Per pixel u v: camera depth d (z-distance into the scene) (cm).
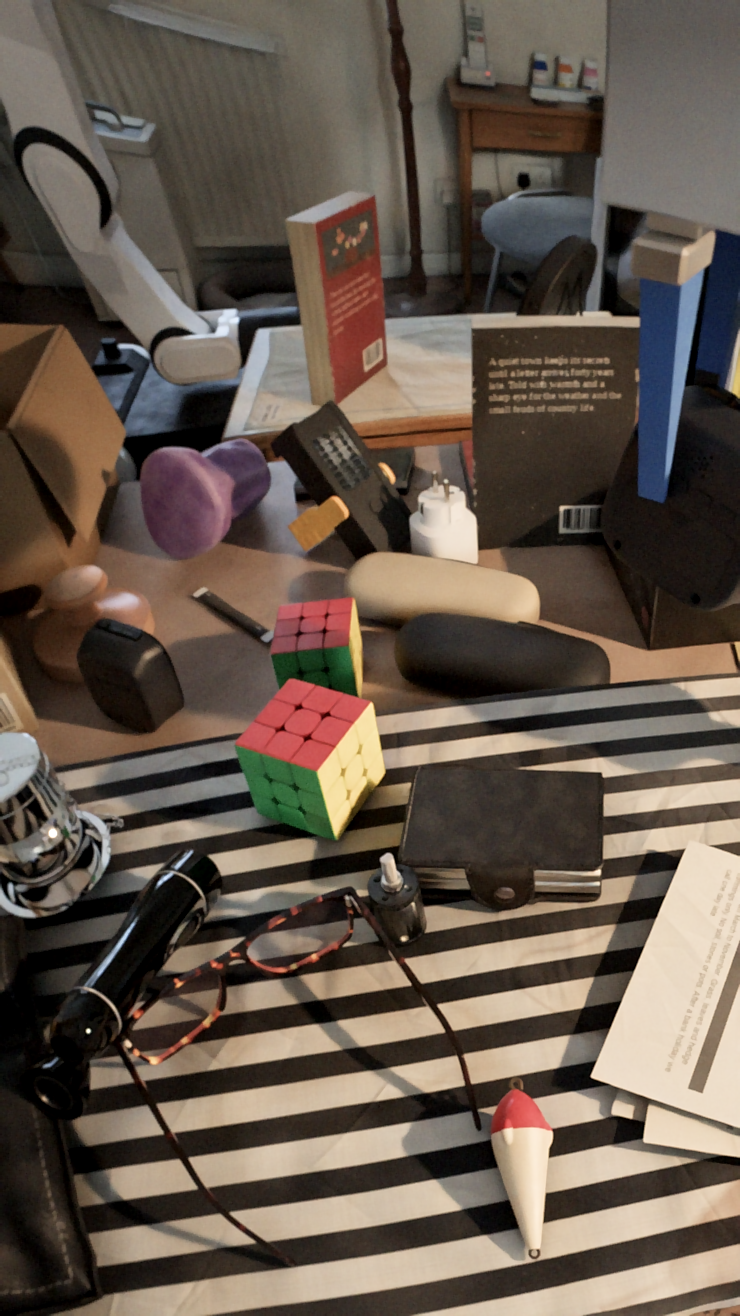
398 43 202.8
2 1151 31.8
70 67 142.1
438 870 44.8
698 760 55.0
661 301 23.7
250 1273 34.7
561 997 44.8
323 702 45.5
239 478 66.1
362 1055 41.2
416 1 224.5
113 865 44.4
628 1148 41.1
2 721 53.0
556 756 53.4
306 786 44.1
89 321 241.3
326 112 238.5
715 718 57.3
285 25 221.9
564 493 70.5
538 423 64.5
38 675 58.5
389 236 274.2
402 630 61.2
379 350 89.5
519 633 61.7
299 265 72.7
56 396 58.0
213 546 66.6
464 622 61.6
